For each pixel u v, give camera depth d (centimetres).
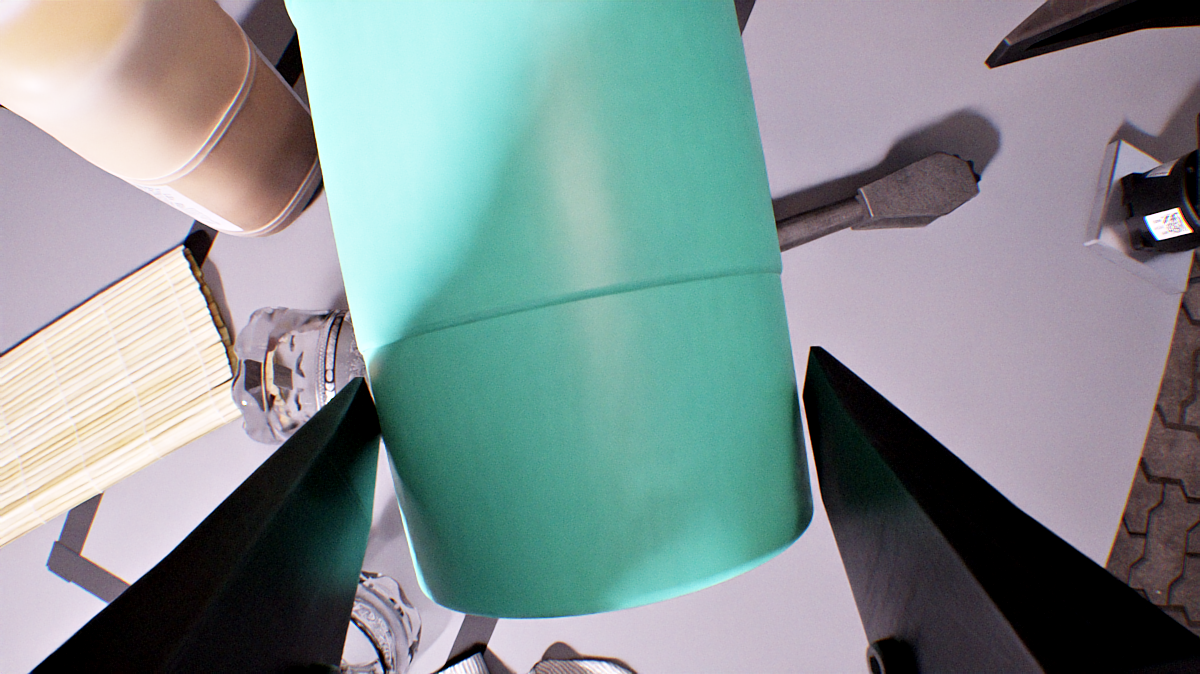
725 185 8.9
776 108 45.5
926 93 45.9
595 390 8.2
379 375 9.6
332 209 10.0
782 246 42.2
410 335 8.8
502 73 8.0
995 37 46.6
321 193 44.3
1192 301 122.4
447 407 8.7
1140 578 116.8
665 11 8.6
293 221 43.7
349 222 9.4
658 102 8.4
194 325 42.5
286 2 10.4
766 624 42.3
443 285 8.4
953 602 6.4
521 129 8.1
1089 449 43.8
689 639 42.1
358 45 8.6
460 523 8.8
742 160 9.3
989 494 6.9
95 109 24.0
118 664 5.8
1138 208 42.2
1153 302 44.9
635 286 8.2
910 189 41.7
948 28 46.5
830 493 9.3
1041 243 45.1
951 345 44.2
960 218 45.1
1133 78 46.7
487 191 8.1
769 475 9.1
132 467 41.6
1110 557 117.2
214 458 42.5
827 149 45.3
